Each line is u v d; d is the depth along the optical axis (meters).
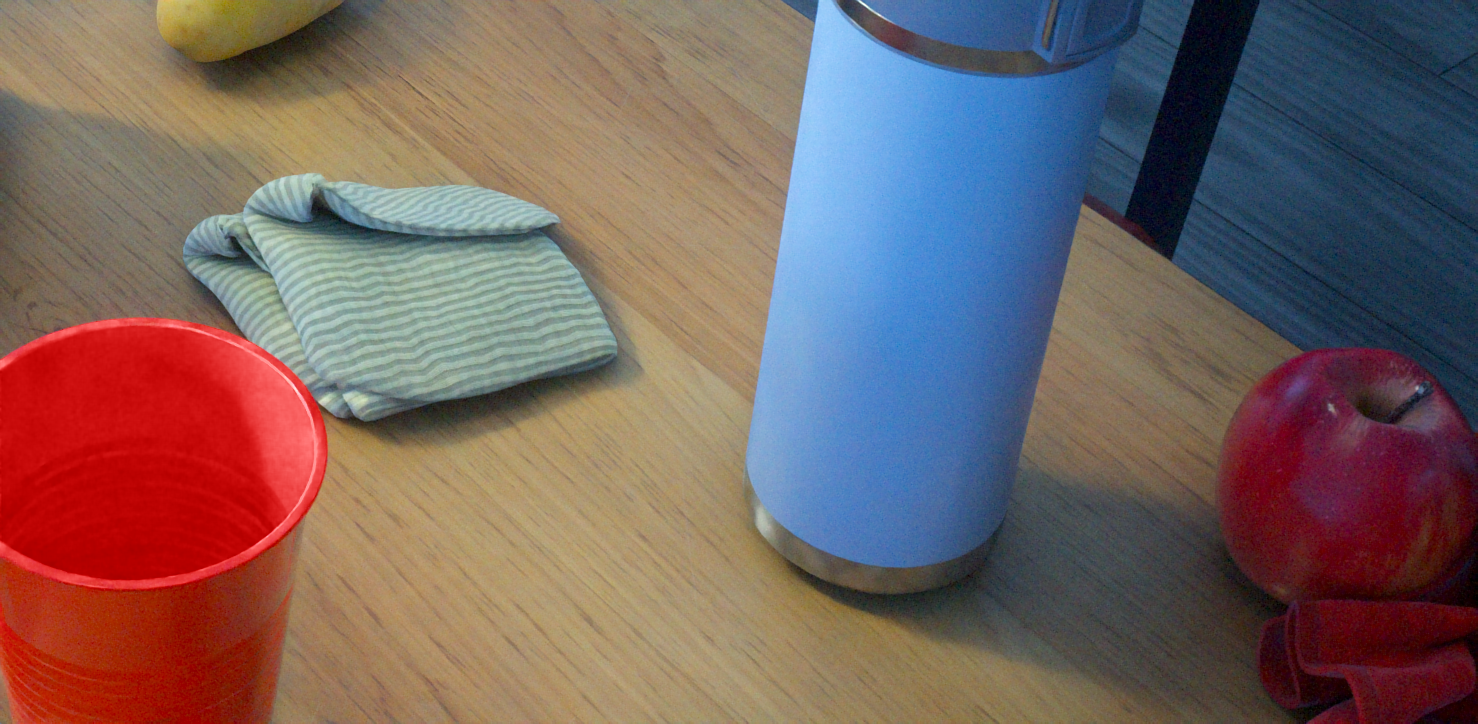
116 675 0.674
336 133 1.002
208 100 1.015
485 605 0.824
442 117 1.011
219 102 1.015
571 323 0.903
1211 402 0.903
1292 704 0.795
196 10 1.002
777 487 0.821
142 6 1.061
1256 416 0.814
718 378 0.905
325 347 0.878
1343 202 2.182
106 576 0.760
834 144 0.743
